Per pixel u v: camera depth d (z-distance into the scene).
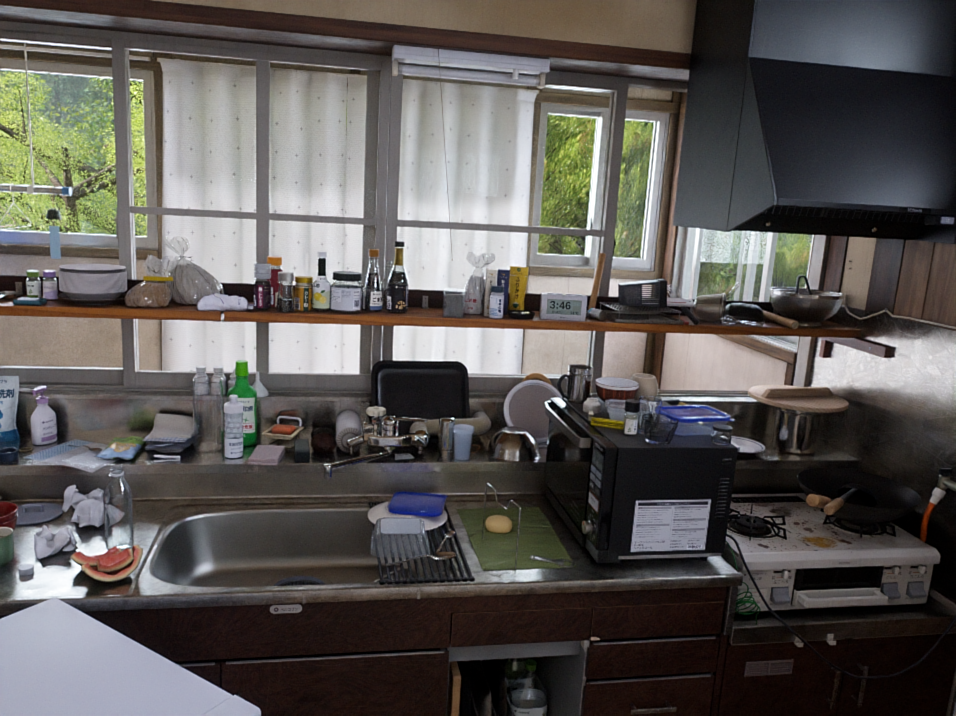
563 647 2.137
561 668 2.304
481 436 2.801
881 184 2.076
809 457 2.781
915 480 2.521
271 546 2.381
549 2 2.363
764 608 2.260
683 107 4.176
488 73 2.454
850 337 2.782
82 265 2.444
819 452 2.847
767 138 2.054
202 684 1.470
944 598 2.398
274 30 2.241
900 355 2.596
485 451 2.640
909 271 2.561
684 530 2.129
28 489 2.297
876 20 2.178
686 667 2.169
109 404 2.562
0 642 1.563
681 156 2.522
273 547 2.383
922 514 2.489
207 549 2.324
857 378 2.802
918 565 2.326
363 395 2.737
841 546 2.307
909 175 2.103
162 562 2.092
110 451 2.370
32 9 2.139
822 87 2.146
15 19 2.298
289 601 1.883
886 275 2.663
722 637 2.169
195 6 2.190
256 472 2.404
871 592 2.296
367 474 2.474
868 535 2.390
